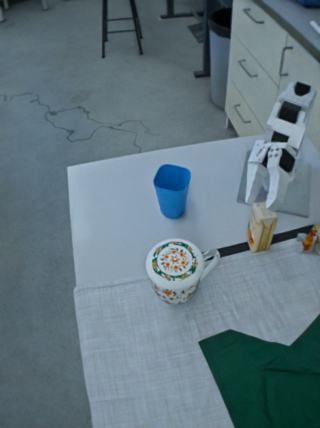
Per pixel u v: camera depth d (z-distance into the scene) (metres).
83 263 0.700
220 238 0.723
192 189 0.799
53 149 1.990
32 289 1.487
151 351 0.593
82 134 2.052
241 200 0.766
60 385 1.243
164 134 2.022
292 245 0.704
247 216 0.752
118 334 0.612
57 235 1.648
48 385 1.241
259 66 1.378
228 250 0.706
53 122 2.136
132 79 2.373
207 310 0.634
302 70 1.069
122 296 0.656
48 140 2.039
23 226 1.684
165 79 2.357
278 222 0.740
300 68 1.077
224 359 0.578
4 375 1.257
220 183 0.807
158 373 0.569
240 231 0.731
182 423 0.517
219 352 0.586
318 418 0.500
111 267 0.693
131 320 0.628
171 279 0.545
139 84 2.332
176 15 2.974
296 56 1.078
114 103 2.215
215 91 2.080
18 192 1.813
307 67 1.033
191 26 2.710
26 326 1.386
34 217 1.713
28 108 2.245
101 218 0.762
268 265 0.682
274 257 0.691
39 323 1.395
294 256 0.690
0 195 1.807
